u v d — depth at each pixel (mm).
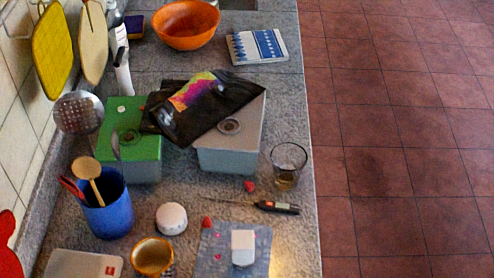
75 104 889
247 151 1084
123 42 1403
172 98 1169
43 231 1022
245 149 1083
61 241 1026
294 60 1473
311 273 990
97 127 931
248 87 1211
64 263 954
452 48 3067
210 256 1012
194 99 1192
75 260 961
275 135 1257
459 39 3146
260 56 1453
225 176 1162
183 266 996
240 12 1656
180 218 1030
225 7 2032
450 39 3139
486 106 2683
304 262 1007
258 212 1093
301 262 1007
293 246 1034
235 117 1151
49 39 921
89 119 914
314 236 1052
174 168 1176
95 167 827
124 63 1260
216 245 1030
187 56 1480
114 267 961
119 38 1382
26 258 929
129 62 1459
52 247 1015
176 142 1101
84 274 940
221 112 1154
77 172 818
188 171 1171
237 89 1202
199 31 1565
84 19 1135
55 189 1095
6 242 750
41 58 889
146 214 1083
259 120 1146
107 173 1023
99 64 1268
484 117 2618
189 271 989
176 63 1456
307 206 1106
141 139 1099
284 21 1621
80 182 990
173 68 1439
